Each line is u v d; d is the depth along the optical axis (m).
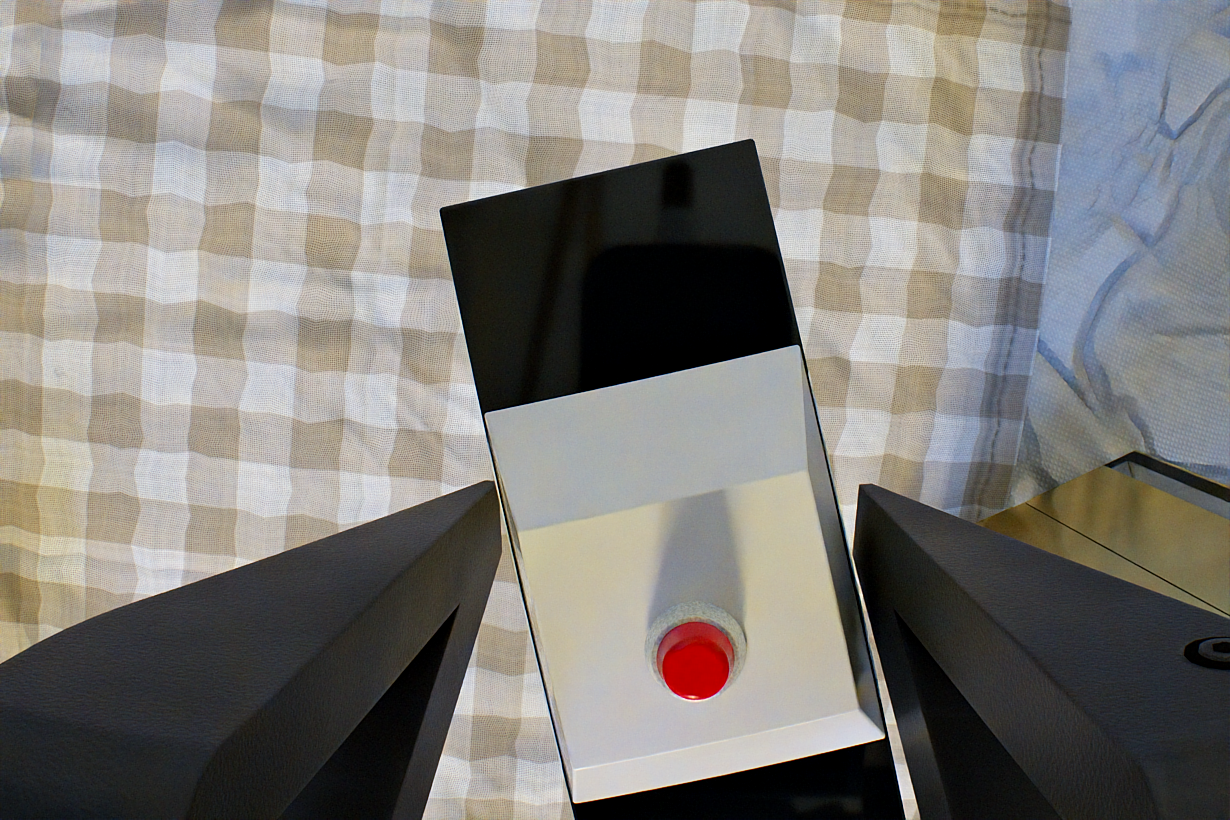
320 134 0.263
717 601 0.119
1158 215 0.294
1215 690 0.075
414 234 0.267
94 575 0.256
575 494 0.123
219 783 0.069
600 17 0.272
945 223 0.285
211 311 0.260
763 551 0.119
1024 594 0.098
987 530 0.117
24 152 0.254
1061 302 0.291
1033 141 0.288
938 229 0.285
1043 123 0.288
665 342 0.137
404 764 0.108
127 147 0.257
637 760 0.118
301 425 0.263
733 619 0.118
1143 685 0.077
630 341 0.137
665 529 0.120
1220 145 0.297
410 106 0.266
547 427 0.133
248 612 0.092
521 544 0.120
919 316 0.284
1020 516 0.279
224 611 0.092
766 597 0.119
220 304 0.261
